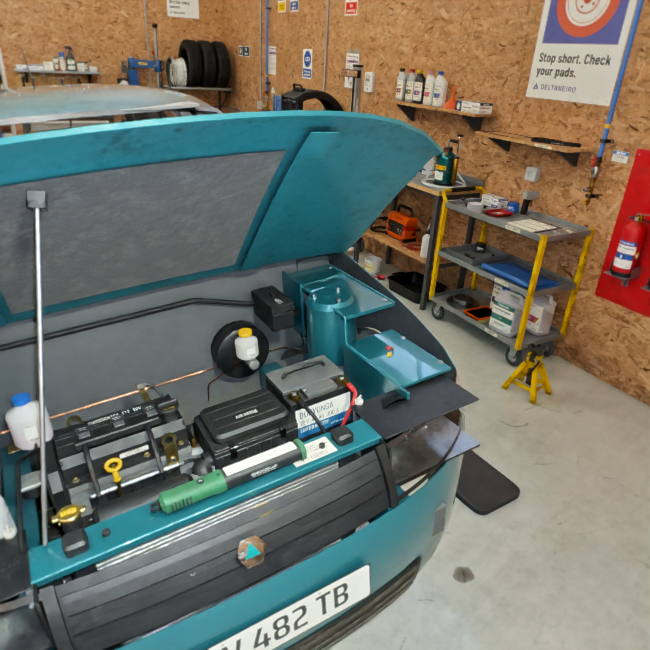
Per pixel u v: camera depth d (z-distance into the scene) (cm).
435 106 408.3
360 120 119.0
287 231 170.9
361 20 487.4
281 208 151.1
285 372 162.2
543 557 215.4
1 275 130.6
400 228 446.3
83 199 113.7
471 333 390.6
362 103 507.9
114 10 685.3
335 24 523.1
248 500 124.8
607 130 305.7
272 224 158.8
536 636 185.3
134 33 706.2
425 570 206.8
